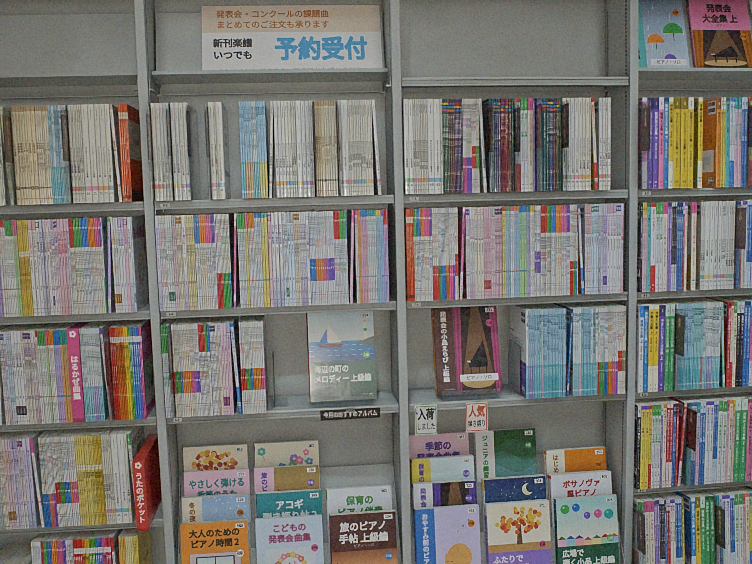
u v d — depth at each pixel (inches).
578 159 102.56
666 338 106.59
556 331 104.83
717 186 105.11
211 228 98.53
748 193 106.48
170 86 104.77
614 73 107.66
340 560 105.94
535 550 108.72
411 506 111.44
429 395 108.65
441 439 112.98
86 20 101.79
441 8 107.47
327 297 101.15
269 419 111.14
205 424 110.24
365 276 101.34
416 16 107.23
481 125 100.81
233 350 100.55
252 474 111.11
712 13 110.02
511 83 101.55
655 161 103.74
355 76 102.69
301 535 105.83
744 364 108.32
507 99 100.76
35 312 97.27
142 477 98.06
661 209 104.55
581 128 102.15
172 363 99.74
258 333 100.62
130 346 99.04
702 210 105.25
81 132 95.58
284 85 106.36
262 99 106.25
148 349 103.49
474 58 108.69
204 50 102.65
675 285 105.90
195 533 104.27
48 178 95.74
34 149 95.20
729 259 106.34
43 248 96.72
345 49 104.57
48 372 98.27
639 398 108.01
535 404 106.47
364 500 108.31
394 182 101.02
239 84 105.71
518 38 109.04
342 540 106.08
